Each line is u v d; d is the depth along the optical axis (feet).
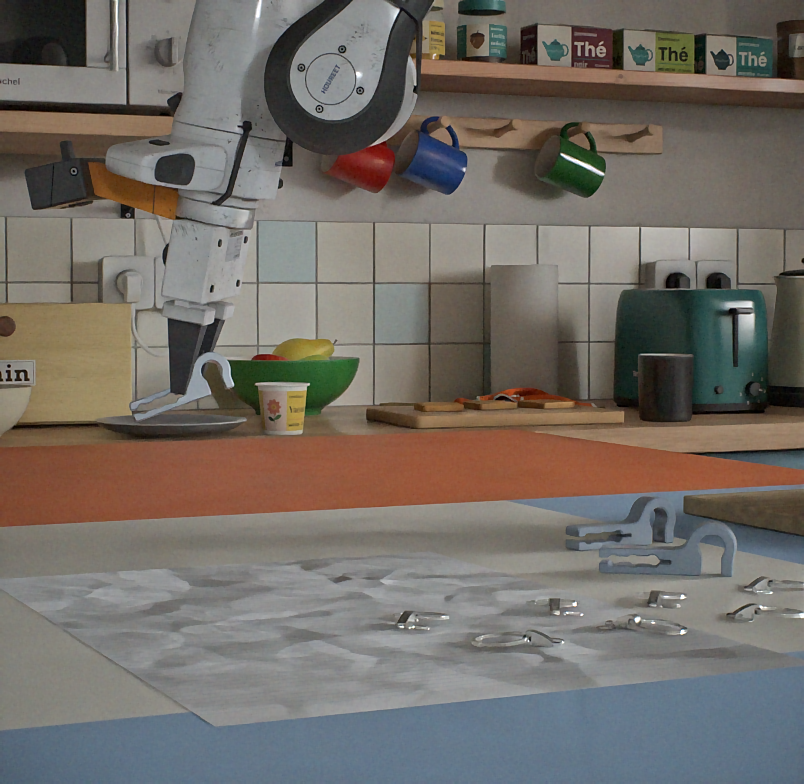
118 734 2.414
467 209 10.280
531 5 10.379
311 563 3.931
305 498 5.175
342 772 2.225
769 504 4.602
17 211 9.312
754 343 9.424
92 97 8.126
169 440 7.721
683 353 9.361
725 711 2.548
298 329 9.892
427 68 9.367
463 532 4.446
